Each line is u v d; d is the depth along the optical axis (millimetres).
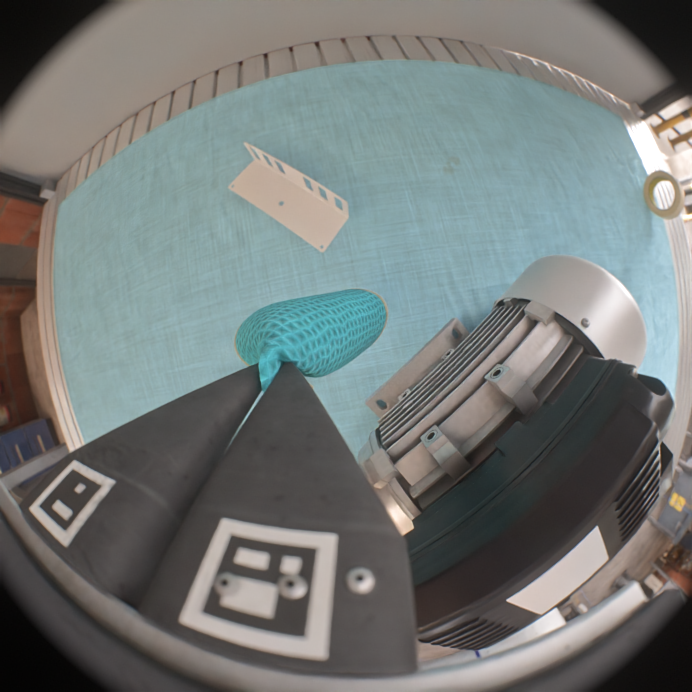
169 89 249
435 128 270
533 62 232
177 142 273
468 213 285
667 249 269
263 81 260
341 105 268
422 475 169
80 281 299
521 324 177
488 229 286
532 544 68
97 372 317
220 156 278
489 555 76
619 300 130
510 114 260
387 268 295
